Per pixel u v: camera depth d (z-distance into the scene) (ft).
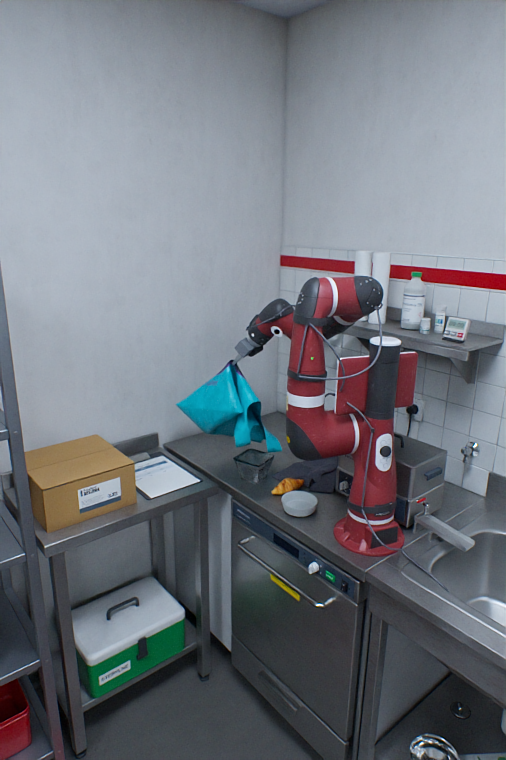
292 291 7.846
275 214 7.659
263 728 6.424
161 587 7.075
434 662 6.199
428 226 5.964
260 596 6.137
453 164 5.606
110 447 6.020
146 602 6.792
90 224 6.003
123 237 6.287
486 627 4.063
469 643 3.990
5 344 4.353
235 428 6.351
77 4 5.378
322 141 6.927
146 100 6.070
